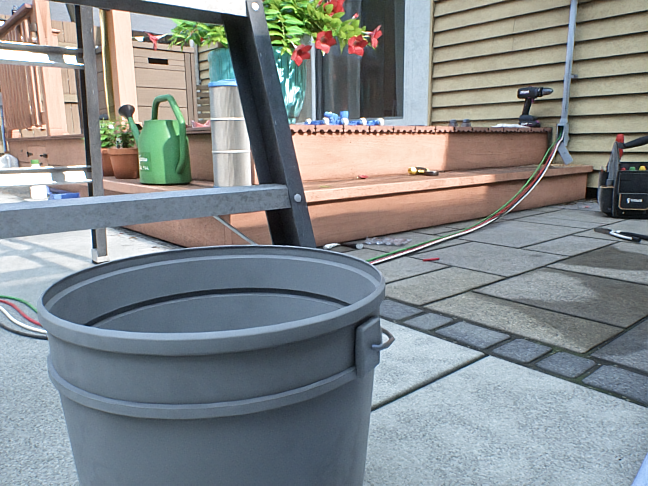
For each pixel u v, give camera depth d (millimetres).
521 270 1424
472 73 3505
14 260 1624
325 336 315
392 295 1209
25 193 3871
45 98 3796
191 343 281
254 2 786
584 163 3022
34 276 1424
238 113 1658
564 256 1585
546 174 2641
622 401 711
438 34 3663
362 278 447
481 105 3485
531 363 842
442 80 3687
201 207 703
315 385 315
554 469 567
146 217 657
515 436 631
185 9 801
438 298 1182
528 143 3015
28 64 1247
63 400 340
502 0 3259
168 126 1912
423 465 577
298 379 309
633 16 2741
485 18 3365
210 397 293
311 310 508
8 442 632
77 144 3364
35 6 3669
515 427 651
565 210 2591
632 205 2259
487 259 1559
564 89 2996
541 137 3101
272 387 302
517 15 3201
